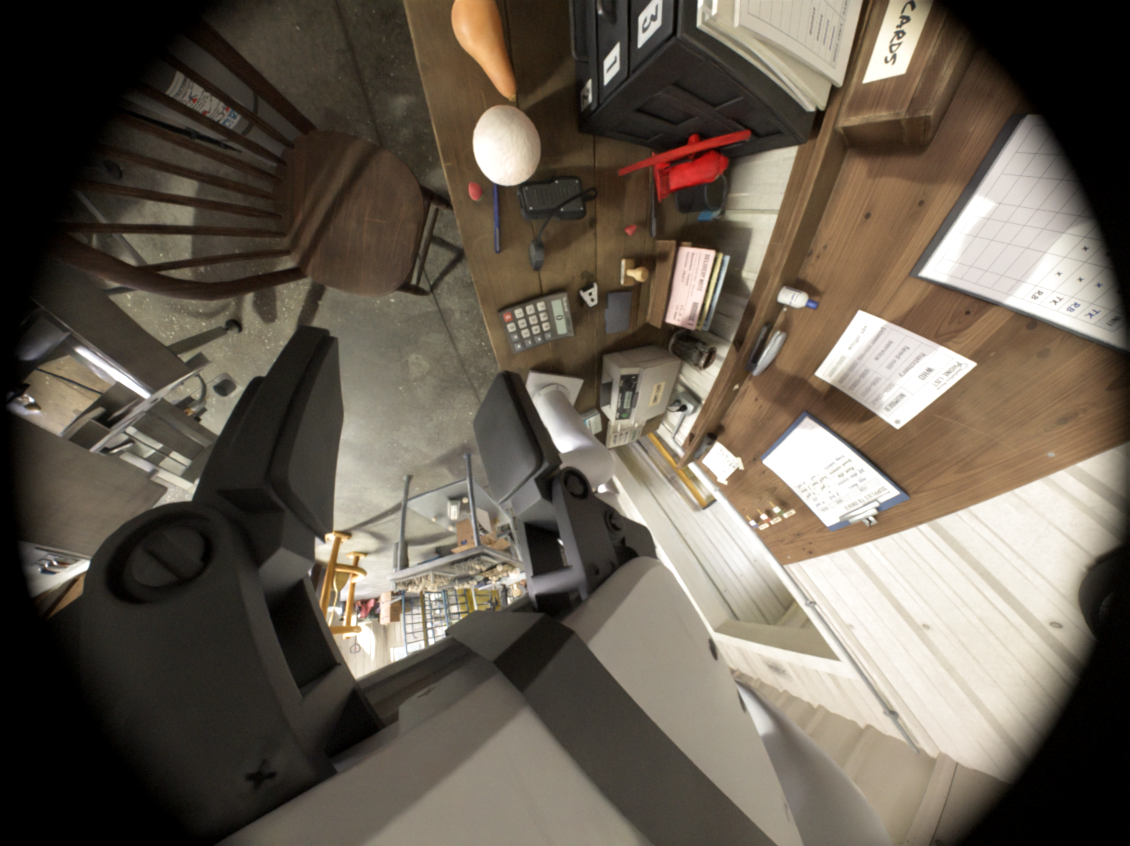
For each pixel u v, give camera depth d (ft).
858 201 0.457
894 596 0.689
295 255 0.855
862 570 0.938
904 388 0.599
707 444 2.297
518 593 13.782
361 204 0.914
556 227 1.033
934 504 0.490
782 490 1.653
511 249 1.041
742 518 2.266
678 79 0.296
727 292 1.620
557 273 1.257
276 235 0.663
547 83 0.444
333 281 1.151
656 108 0.458
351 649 8.413
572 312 1.516
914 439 0.587
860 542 0.945
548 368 1.804
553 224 1.014
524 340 1.486
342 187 0.764
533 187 0.780
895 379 0.636
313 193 0.680
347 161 0.663
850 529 1.027
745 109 0.339
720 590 4.168
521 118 0.441
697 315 1.444
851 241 0.591
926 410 0.508
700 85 0.301
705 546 5.097
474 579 4.648
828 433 1.113
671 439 3.334
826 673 1.103
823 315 0.933
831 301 0.849
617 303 1.551
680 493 6.381
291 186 0.565
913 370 0.534
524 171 0.628
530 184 0.773
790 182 0.690
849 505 1.011
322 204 0.763
